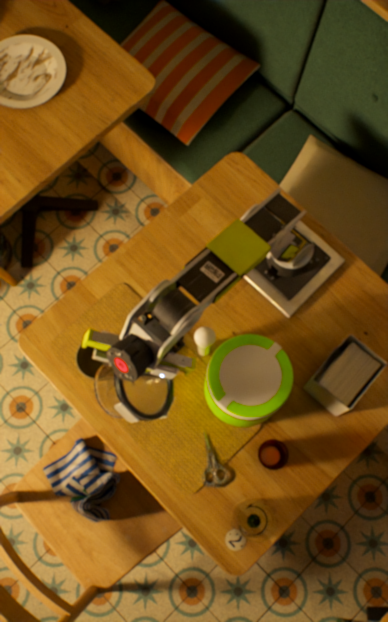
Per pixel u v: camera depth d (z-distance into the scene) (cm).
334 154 177.4
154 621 195.5
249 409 121.7
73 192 233.8
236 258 96.2
